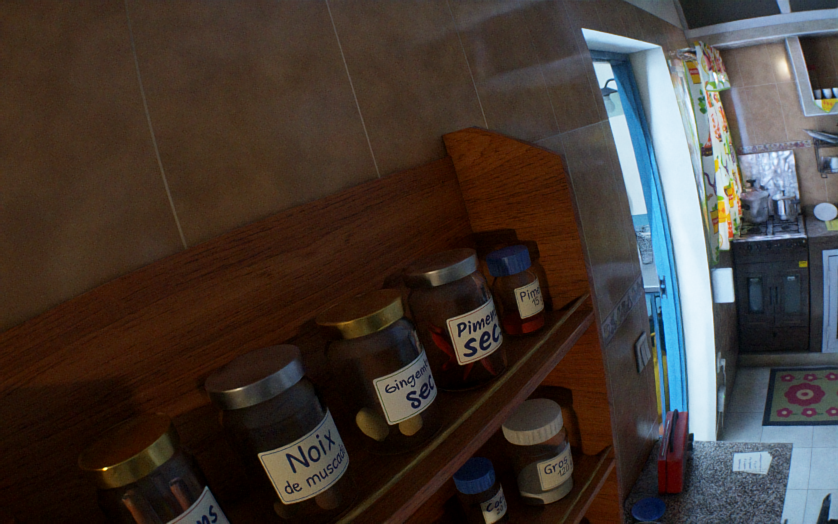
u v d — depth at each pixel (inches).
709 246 81.55
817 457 71.34
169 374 15.12
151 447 10.39
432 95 26.01
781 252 97.91
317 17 20.49
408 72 24.73
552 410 24.57
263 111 18.54
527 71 33.94
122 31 13.95
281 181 19.14
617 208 44.75
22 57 11.19
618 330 43.36
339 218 20.80
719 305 88.02
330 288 20.31
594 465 26.55
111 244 14.11
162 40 15.19
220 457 16.20
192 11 15.99
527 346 22.70
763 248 100.94
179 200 15.99
